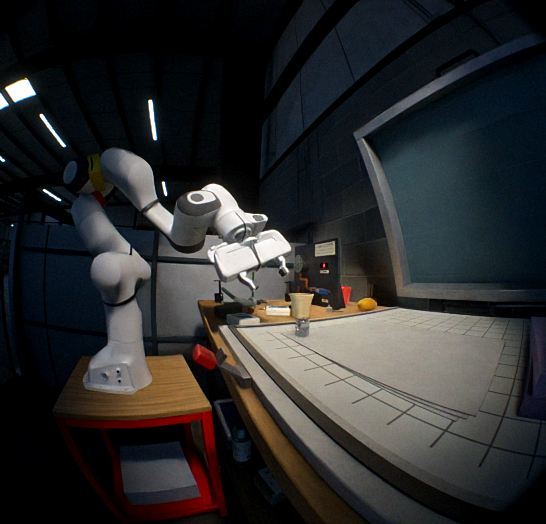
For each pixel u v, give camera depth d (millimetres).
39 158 5388
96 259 392
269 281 1528
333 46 1594
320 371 263
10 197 6856
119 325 443
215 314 670
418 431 108
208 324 584
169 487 353
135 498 264
